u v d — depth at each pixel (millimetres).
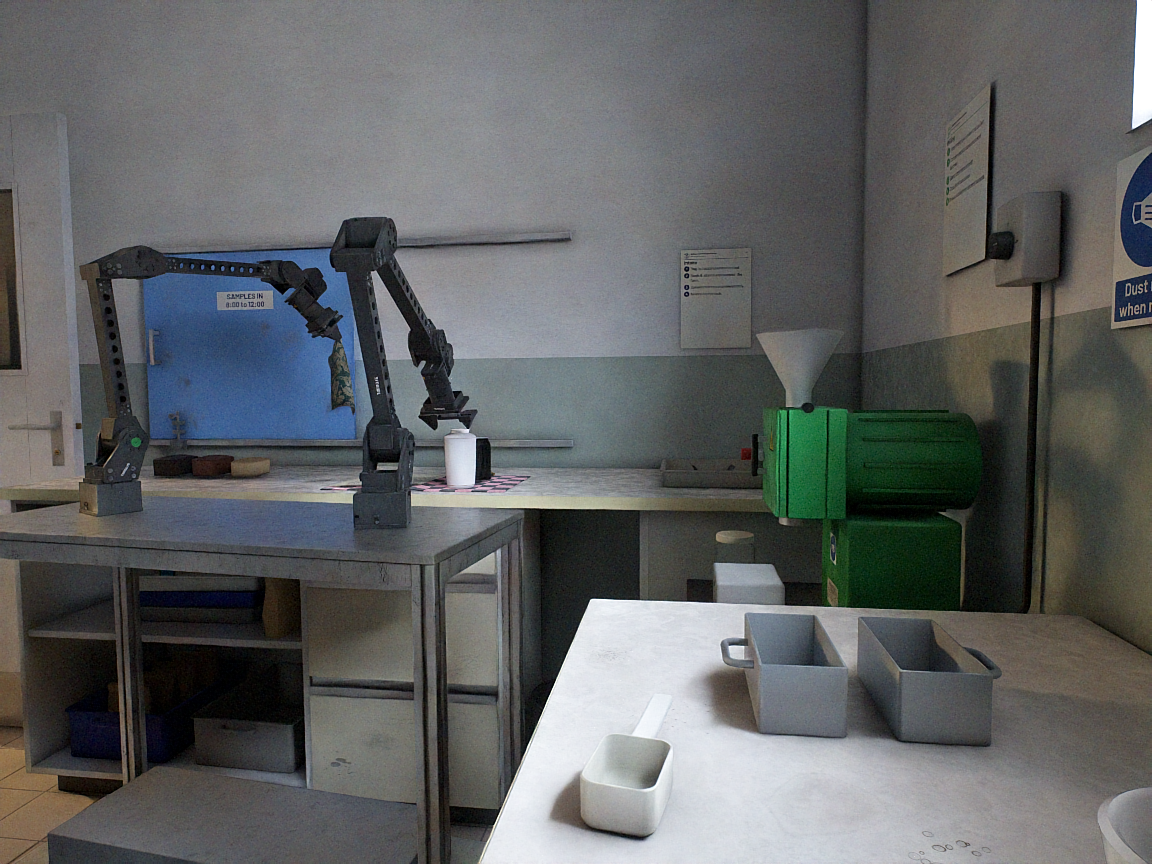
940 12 1510
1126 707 683
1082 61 974
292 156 2386
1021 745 612
